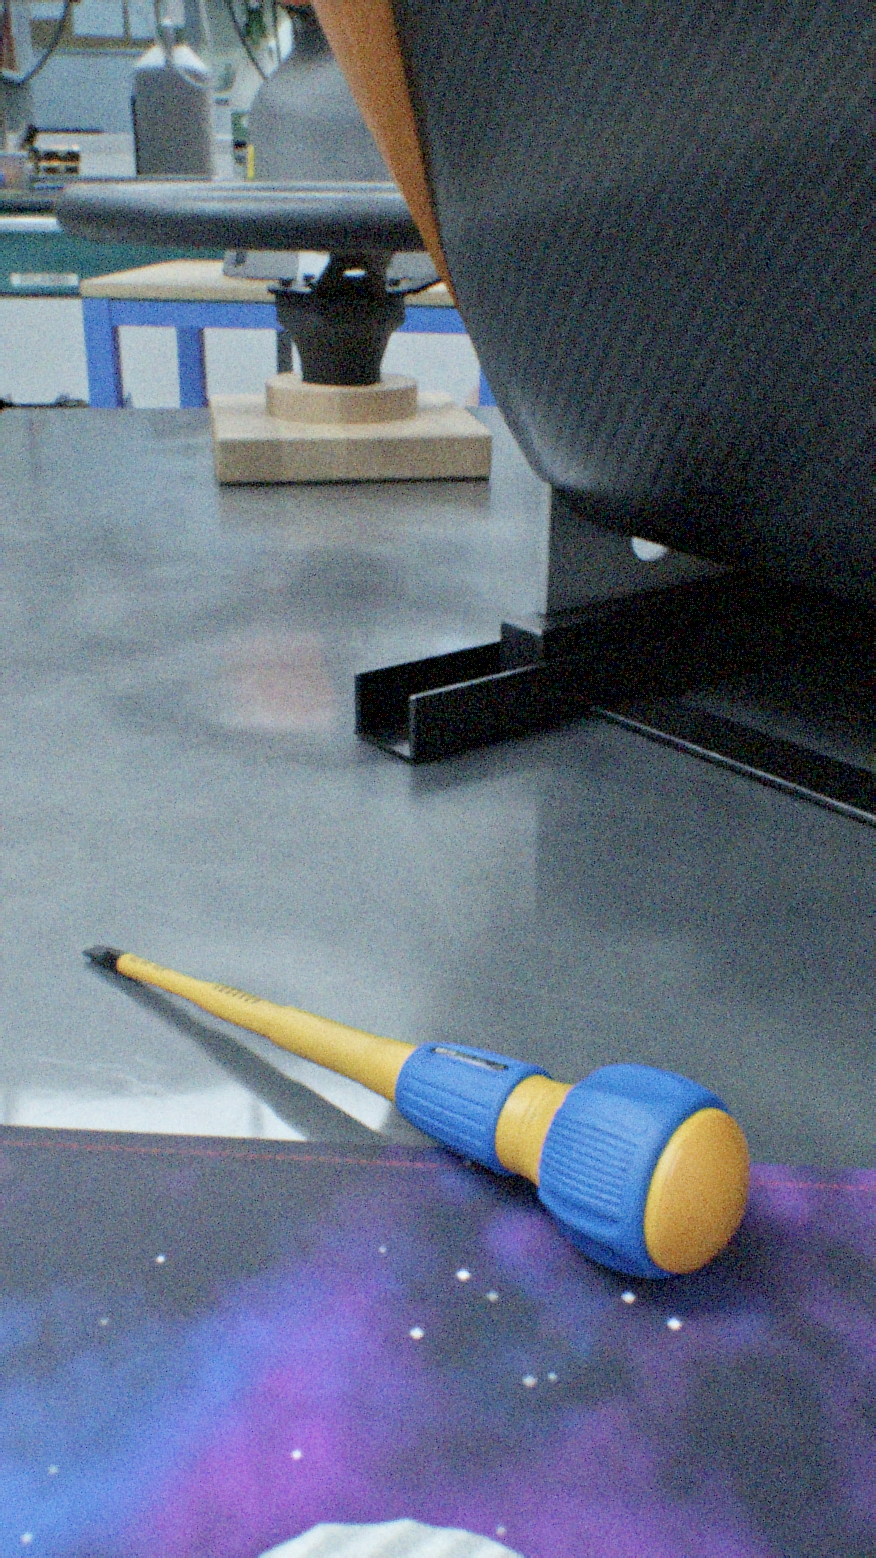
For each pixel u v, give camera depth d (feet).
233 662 1.954
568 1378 0.810
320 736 1.709
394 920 1.300
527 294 1.471
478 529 2.664
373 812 1.513
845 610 2.027
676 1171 0.822
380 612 2.174
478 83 1.354
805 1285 0.879
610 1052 1.111
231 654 1.985
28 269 6.501
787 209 1.162
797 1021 1.154
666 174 1.236
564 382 1.520
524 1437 0.772
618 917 1.309
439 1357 0.823
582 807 1.530
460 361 15.116
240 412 3.224
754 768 1.593
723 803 1.543
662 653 1.824
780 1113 1.043
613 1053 1.110
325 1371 0.813
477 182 1.429
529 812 1.517
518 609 2.196
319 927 1.287
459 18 1.330
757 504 1.427
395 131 1.476
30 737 1.696
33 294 6.648
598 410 1.509
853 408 1.240
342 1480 0.746
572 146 1.303
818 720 1.774
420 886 1.361
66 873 1.378
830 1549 0.712
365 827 1.479
